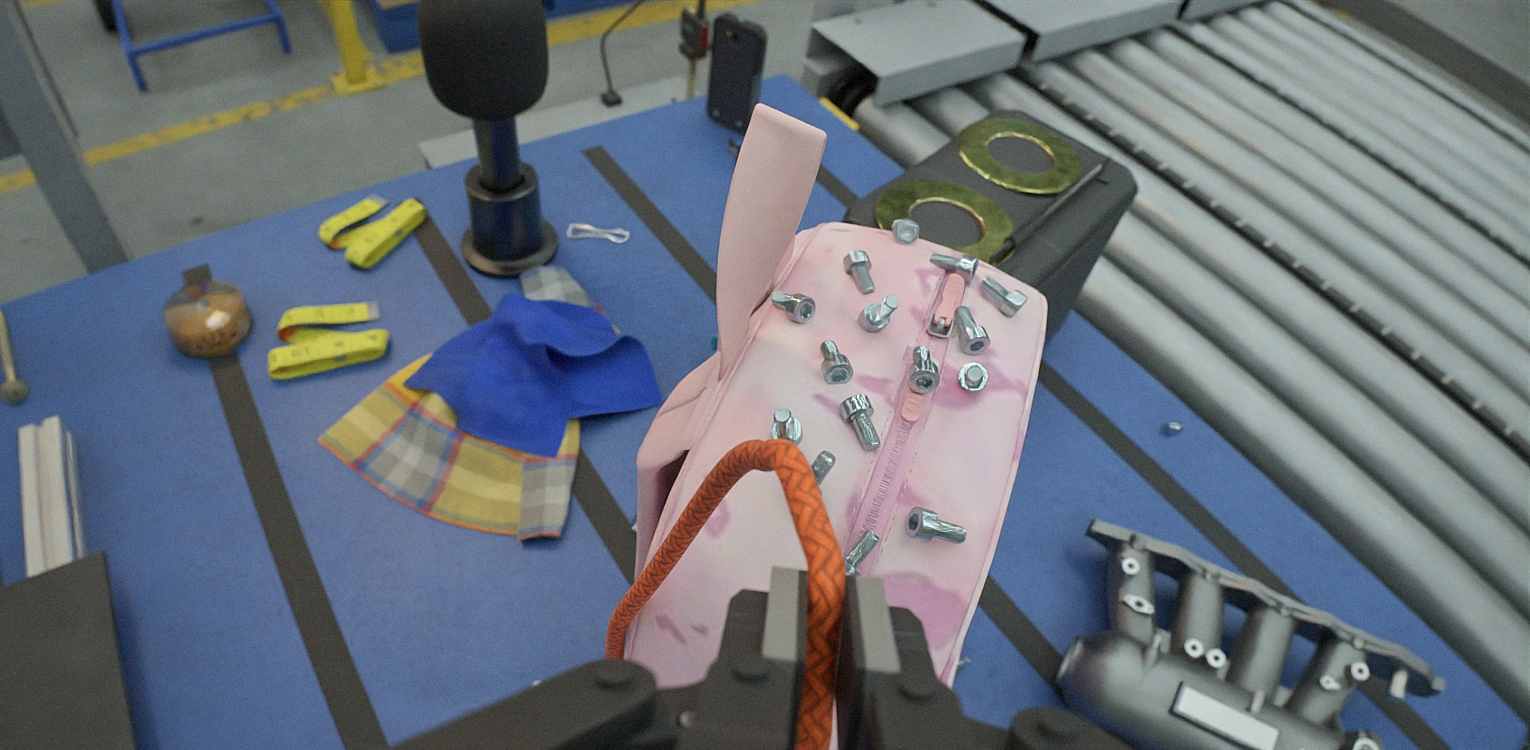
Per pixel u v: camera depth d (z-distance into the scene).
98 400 0.621
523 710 0.103
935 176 0.614
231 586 0.537
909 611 0.152
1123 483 0.673
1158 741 0.487
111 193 1.859
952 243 0.568
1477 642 0.785
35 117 0.789
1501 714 0.557
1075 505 0.654
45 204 1.814
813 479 0.167
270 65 2.271
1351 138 1.435
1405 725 0.548
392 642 0.527
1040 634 0.577
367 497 0.594
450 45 0.582
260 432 0.619
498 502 0.602
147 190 1.877
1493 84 1.619
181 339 0.646
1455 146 1.498
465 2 0.572
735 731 0.095
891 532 0.260
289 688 0.499
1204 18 1.724
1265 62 1.582
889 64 1.262
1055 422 0.709
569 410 0.639
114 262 0.945
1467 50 1.639
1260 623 0.543
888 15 1.373
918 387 0.276
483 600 0.553
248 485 0.589
